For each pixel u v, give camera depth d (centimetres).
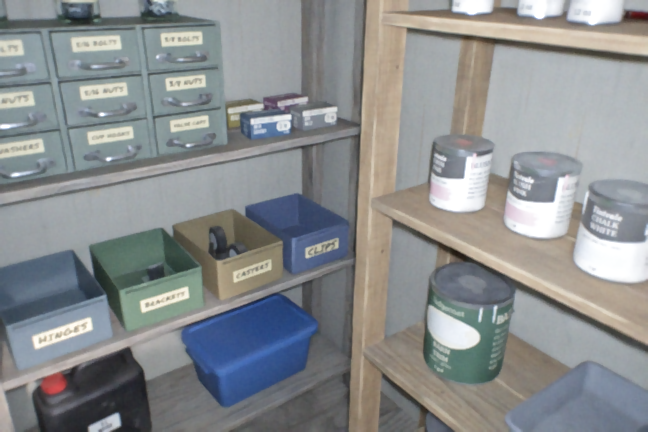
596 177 102.9
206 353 149.7
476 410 105.1
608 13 72.4
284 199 168.4
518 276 82.5
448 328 107.9
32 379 110.8
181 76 112.3
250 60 148.7
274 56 152.7
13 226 127.6
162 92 111.1
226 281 133.3
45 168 99.3
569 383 105.8
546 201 88.3
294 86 159.9
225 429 147.9
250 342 155.1
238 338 156.7
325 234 146.1
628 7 91.9
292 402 172.9
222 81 118.5
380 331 123.4
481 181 98.6
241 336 157.6
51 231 133.0
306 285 185.9
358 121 143.2
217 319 164.4
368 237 110.5
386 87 99.5
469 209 100.1
